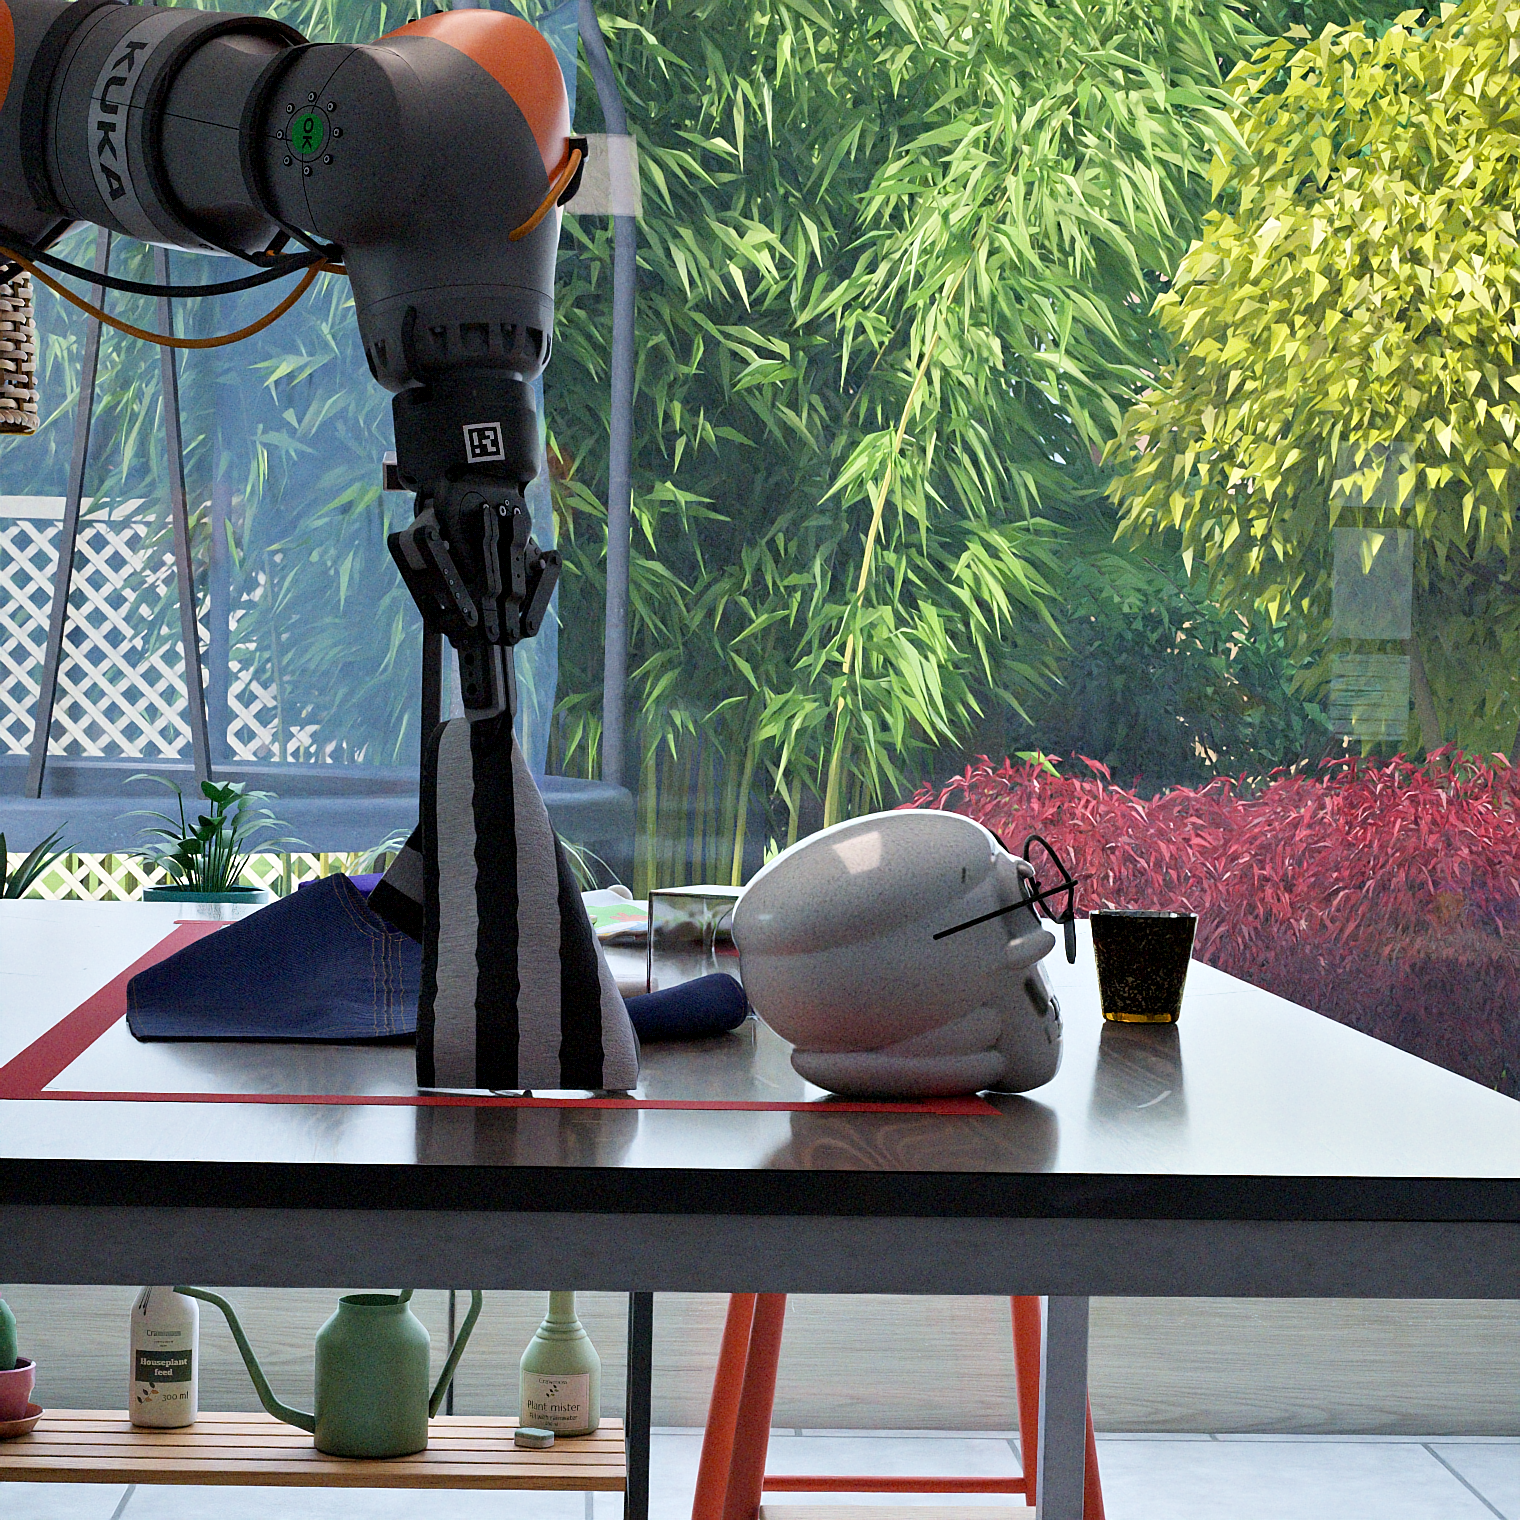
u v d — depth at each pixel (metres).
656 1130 1.701
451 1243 1.583
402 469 1.870
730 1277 1.593
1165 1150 1.673
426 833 1.863
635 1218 1.589
